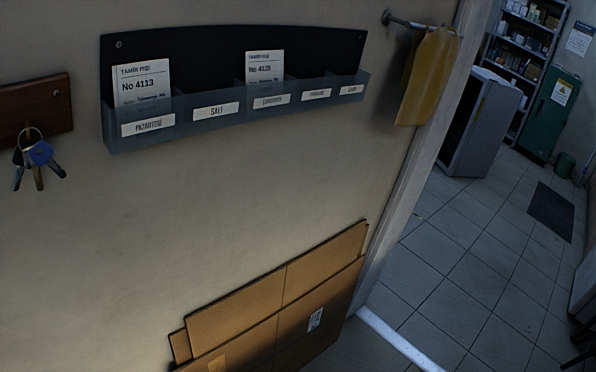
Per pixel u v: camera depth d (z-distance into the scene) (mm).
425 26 577
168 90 353
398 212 1094
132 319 519
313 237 836
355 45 553
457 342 1391
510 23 3572
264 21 408
